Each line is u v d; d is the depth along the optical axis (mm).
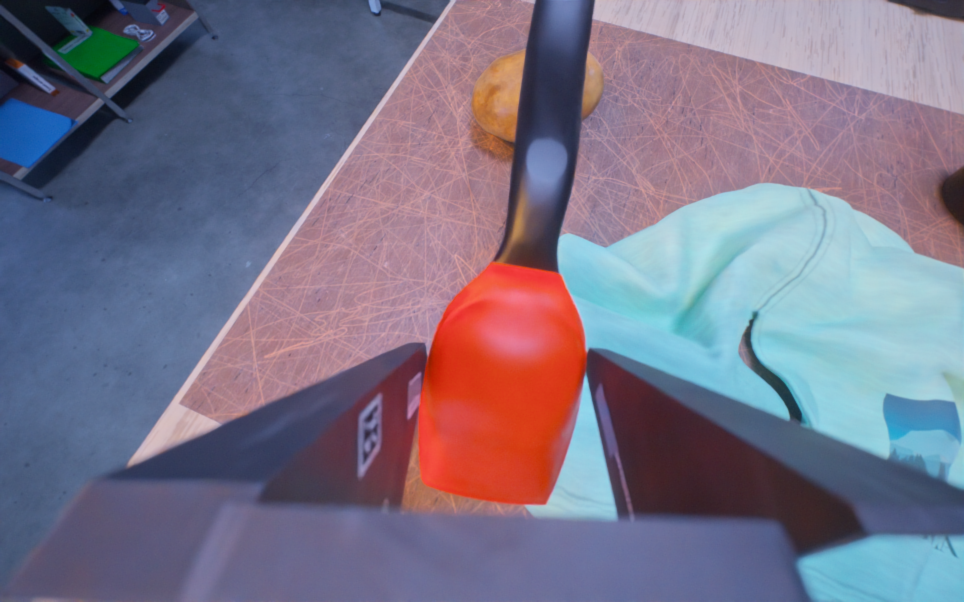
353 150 295
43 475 1042
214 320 1222
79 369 1156
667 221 239
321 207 274
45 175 1440
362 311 243
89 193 1410
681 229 235
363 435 66
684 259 228
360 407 65
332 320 241
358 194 279
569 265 230
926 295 207
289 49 1731
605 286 223
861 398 215
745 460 51
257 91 1624
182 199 1403
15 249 1315
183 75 1658
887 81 336
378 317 242
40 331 1201
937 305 204
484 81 258
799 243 207
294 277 252
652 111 315
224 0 1865
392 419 87
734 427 56
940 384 197
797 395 202
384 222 270
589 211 275
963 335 193
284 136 1527
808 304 221
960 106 325
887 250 231
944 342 192
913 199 282
